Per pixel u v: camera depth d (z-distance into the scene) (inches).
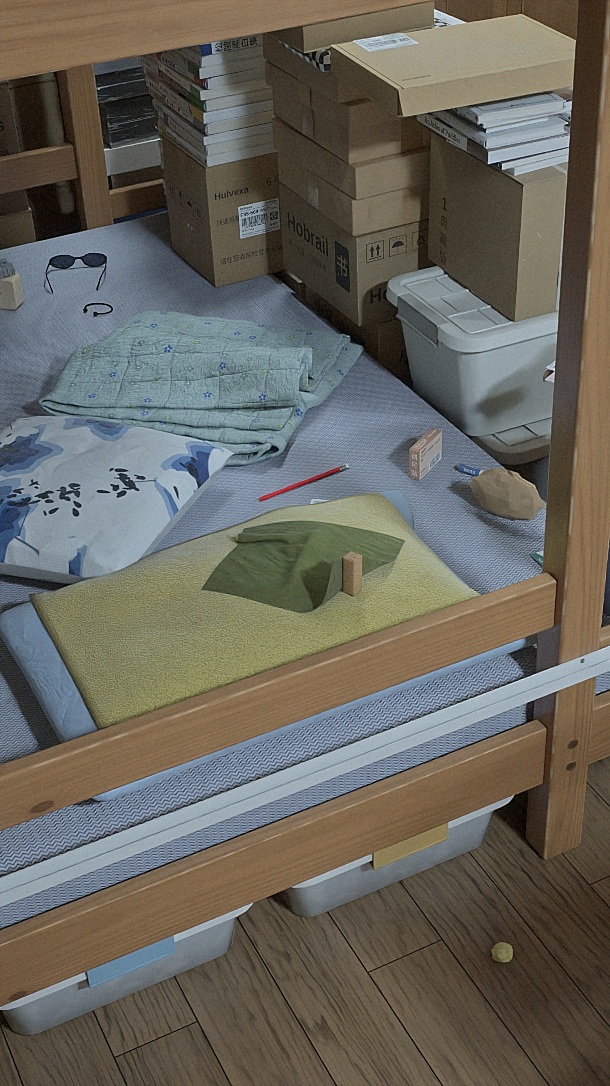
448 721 77.24
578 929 85.05
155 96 136.08
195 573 84.11
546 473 110.94
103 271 129.81
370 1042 79.33
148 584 83.68
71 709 77.95
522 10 143.35
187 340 111.33
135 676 77.69
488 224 103.62
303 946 84.95
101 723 76.13
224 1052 79.23
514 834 91.46
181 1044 79.78
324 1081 77.46
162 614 81.67
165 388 109.36
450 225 108.72
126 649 79.62
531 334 103.63
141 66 140.80
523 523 95.89
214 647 78.74
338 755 75.41
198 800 76.87
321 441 105.80
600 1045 78.50
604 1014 80.12
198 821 72.26
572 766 85.51
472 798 83.84
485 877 88.66
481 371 104.54
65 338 121.52
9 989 74.36
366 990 82.18
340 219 112.44
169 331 118.06
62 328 123.16
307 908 85.83
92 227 142.24
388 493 95.14
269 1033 80.11
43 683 80.42
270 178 125.22
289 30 105.00
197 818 72.21
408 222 112.82
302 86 110.66
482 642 77.24
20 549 89.28
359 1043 79.31
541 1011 80.47
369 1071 77.83
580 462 72.60
